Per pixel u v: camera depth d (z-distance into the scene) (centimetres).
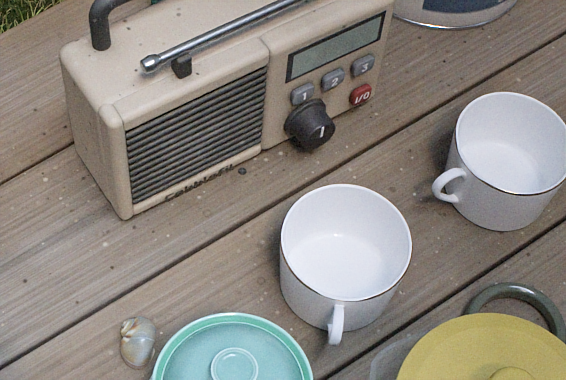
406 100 78.1
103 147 68.8
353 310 67.3
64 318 73.6
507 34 79.8
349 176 76.0
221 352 61.5
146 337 70.2
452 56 79.4
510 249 72.6
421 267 72.7
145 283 74.2
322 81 71.2
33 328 73.6
